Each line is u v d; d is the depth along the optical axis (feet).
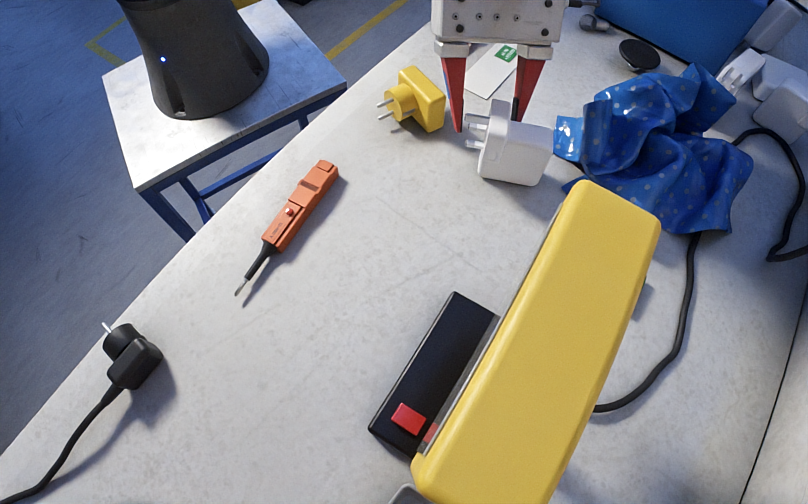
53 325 4.127
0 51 6.319
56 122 5.414
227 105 2.270
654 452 1.032
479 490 0.417
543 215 1.337
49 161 5.103
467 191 1.379
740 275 1.235
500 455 0.431
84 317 4.161
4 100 5.722
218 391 1.133
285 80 2.380
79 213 4.719
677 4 1.471
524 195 1.369
